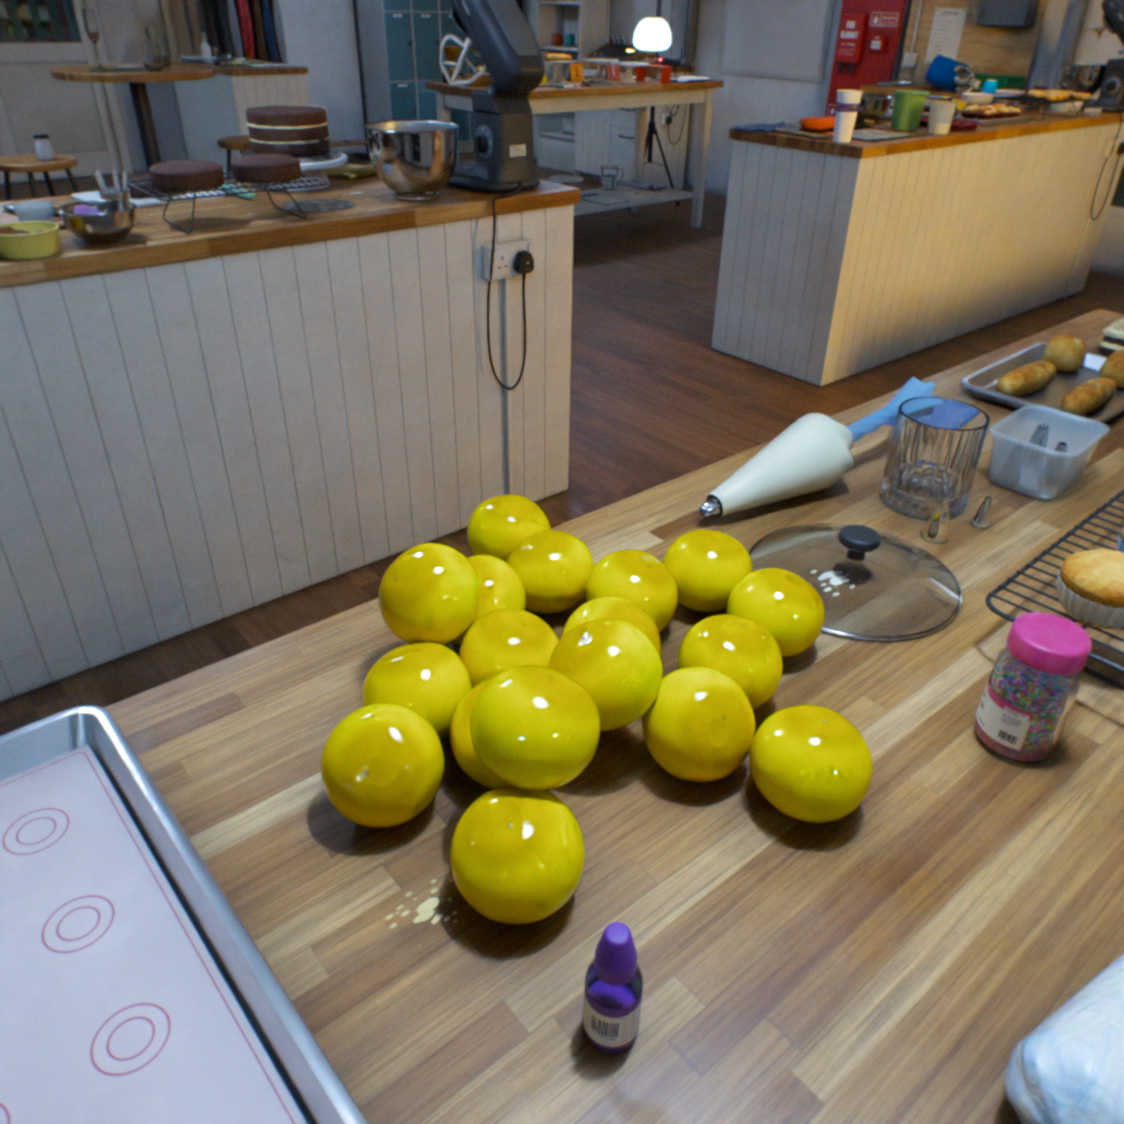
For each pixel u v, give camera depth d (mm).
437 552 614
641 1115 408
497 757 477
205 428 2026
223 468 2094
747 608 664
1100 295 4988
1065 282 4860
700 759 547
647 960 474
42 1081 410
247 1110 401
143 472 1976
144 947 468
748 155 3610
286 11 7992
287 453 2186
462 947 478
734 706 556
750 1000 456
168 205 2119
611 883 515
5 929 476
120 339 1831
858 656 698
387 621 616
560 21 7967
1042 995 461
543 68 2180
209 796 565
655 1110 410
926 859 533
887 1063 430
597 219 6473
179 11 7469
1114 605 629
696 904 504
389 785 510
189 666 2103
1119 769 599
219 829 543
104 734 579
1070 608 652
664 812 560
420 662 578
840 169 3323
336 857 527
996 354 1314
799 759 522
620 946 396
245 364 2024
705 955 477
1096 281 5244
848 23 5972
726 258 3867
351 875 516
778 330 3780
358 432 2292
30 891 496
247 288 1955
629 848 536
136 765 552
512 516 752
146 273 1811
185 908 492
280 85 6151
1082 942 488
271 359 2059
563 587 699
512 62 2133
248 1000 442
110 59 7300
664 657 693
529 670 497
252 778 578
